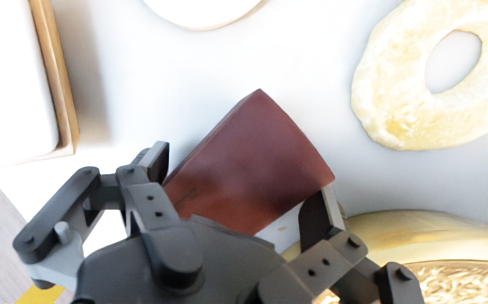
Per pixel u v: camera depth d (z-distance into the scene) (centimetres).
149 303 5.3
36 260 7.9
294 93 5.4
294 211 8.8
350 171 5.5
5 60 10.7
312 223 5.6
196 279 5.1
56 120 11.5
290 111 6.1
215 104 8.4
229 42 5.7
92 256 6.7
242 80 6.6
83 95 12.2
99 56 9.8
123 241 6.7
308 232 5.9
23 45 7.9
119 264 6.2
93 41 9.2
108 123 12.8
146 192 6.7
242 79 6.6
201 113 9.2
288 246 10.1
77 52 10.2
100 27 8.4
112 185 9.0
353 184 5.6
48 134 11.2
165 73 8.7
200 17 5.3
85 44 9.6
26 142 13.1
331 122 5.0
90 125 13.5
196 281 5.1
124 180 8.2
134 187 7.0
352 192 5.9
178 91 9.1
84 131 14.1
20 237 7.7
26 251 7.5
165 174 10.9
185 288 5.1
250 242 5.2
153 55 8.3
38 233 7.8
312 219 5.7
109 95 11.4
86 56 10.1
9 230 136.6
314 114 5.4
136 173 8.3
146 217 6.1
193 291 5.0
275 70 5.4
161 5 5.7
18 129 14.4
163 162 9.8
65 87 10.7
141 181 7.9
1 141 15.4
